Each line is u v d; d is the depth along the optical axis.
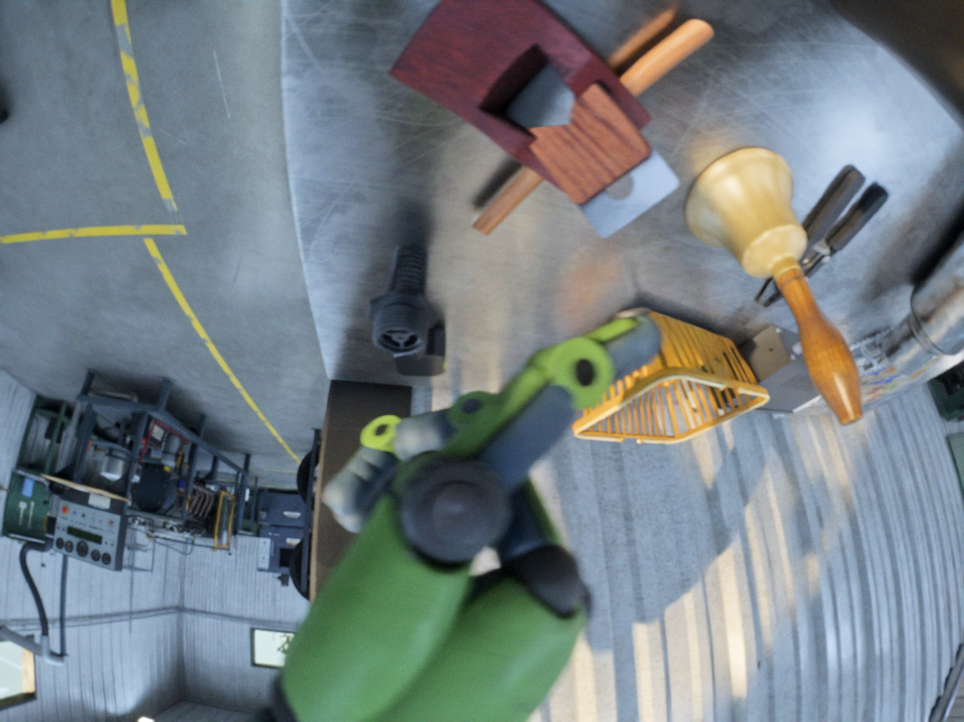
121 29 0.360
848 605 0.502
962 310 0.185
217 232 1.102
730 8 0.096
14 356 1.391
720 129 0.156
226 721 3.620
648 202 0.141
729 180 0.174
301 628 0.055
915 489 0.837
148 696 2.888
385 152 0.167
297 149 0.156
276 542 5.324
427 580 0.057
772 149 0.162
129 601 3.270
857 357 0.386
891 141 0.132
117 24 0.341
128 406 1.818
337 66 0.121
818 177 0.173
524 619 0.059
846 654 0.443
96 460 3.073
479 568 0.373
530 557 0.069
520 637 0.057
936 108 0.096
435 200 0.199
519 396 0.076
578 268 0.260
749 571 0.472
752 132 0.154
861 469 0.718
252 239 1.171
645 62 0.118
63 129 0.492
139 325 1.477
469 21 0.101
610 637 0.354
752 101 0.138
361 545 0.061
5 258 0.734
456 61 0.116
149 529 2.140
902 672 0.445
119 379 1.955
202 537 3.014
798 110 0.136
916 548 0.664
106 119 0.560
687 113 0.150
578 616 0.069
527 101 0.143
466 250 0.238
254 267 1.300
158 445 2.056
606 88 0.127
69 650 1.722
